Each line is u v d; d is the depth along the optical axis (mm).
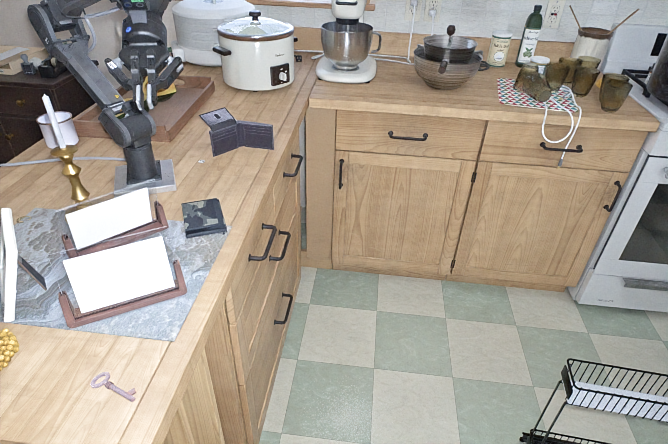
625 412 1212
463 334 1915
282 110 1517
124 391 635
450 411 1623
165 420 624
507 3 1931
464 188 1798
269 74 1597
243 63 1566
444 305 2049
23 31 2252
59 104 2038
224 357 1060
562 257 1946
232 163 1207
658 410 1171
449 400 1659
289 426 1560
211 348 1046
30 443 583
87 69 1012
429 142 1702
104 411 622
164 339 722
